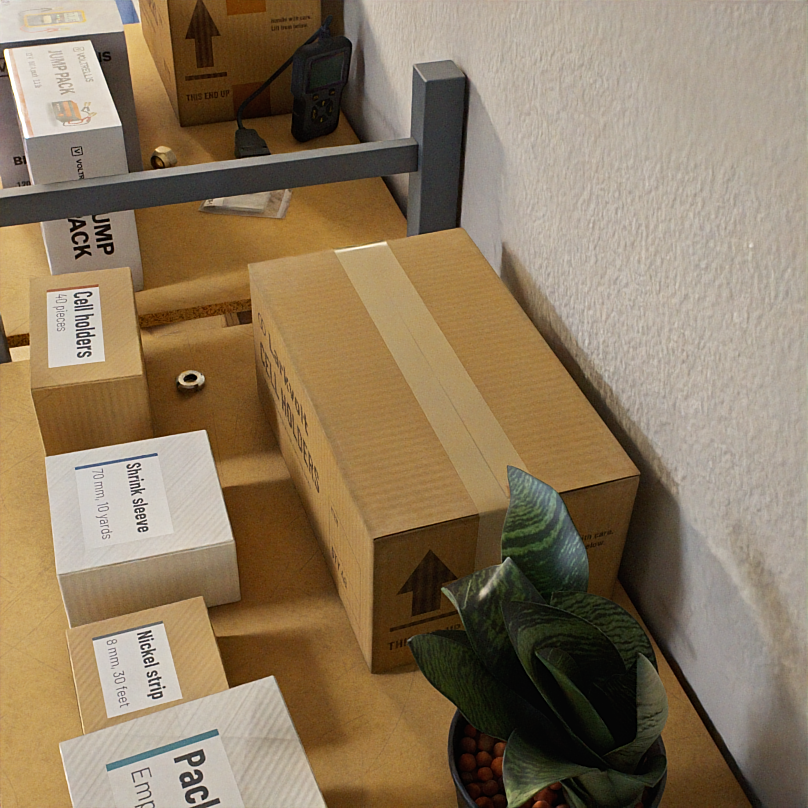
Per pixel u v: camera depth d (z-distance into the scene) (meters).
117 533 0.872
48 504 0.989
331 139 1.481
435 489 0.804
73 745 0.668
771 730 0.772
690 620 0.856
